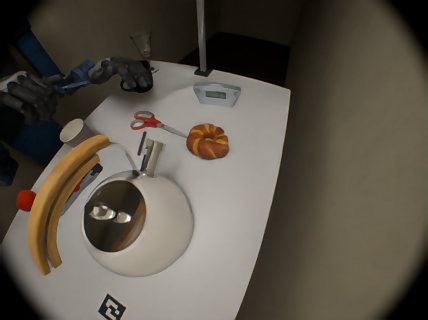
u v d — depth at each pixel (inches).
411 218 3.76
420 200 3.60
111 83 46.94
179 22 64.13
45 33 21.20
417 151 4.26
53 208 3.59
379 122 7.23
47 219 3.44
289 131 32.22
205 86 16.09
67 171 3.88
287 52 92.18
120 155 14.77
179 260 10.25
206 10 79.22
